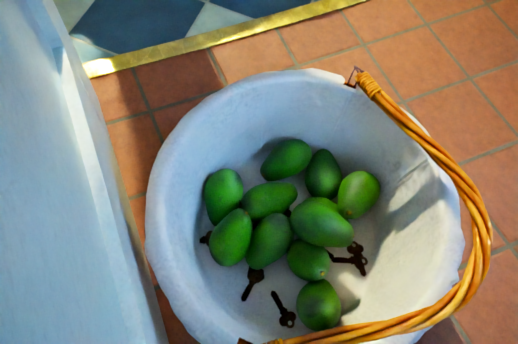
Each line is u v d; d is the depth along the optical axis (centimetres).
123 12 83.7
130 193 67.1
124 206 54.6
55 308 20.0
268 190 59.9
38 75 35.0
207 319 43.3
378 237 63.1
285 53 82.6
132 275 40.0
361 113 59.8
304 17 86.6
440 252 48.9
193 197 58.9
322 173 62.1
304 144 64.4
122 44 80.2
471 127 78.1
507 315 63.6
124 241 42.2
